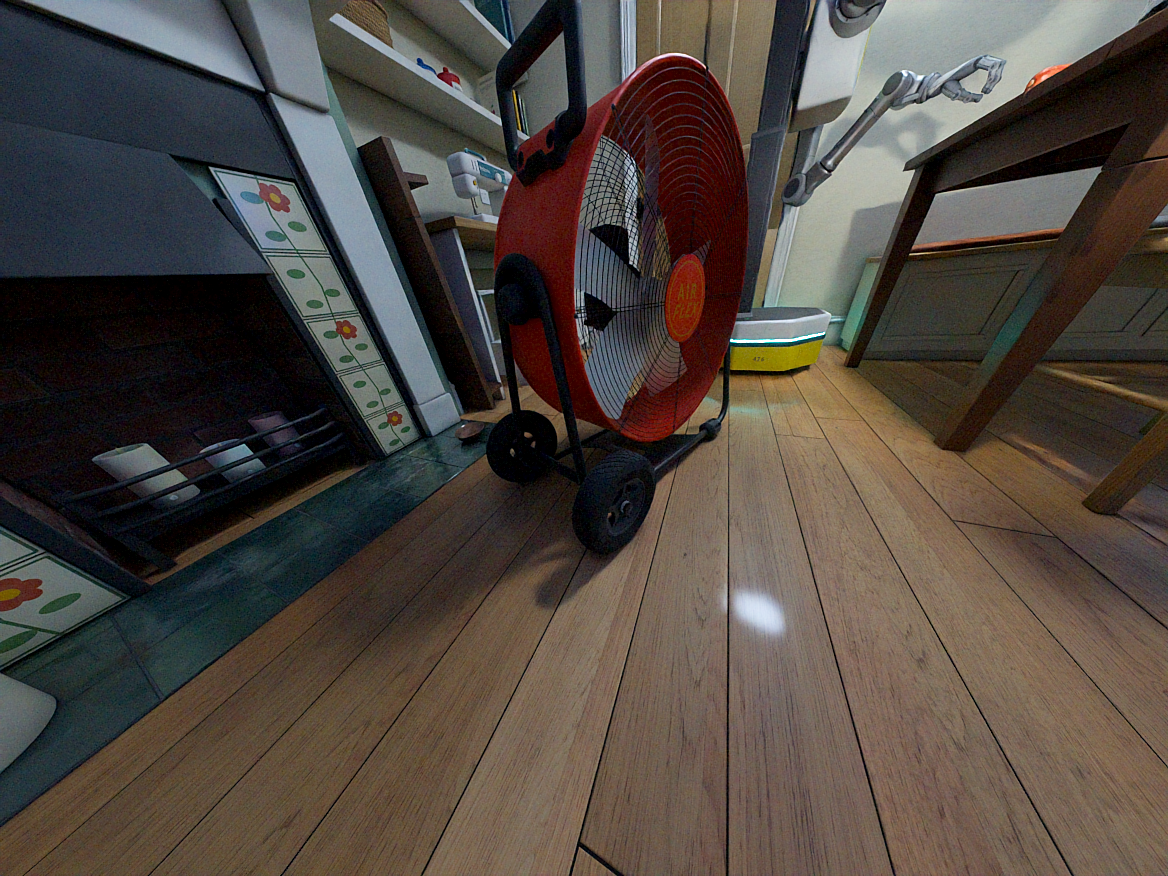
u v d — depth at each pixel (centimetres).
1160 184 43.2
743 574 48.9
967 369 116.4
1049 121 59.9
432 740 34.4
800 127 108.9
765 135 102.3
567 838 27.4
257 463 77.2
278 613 51.3
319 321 77.4
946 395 98.4
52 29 43.5
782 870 24.8
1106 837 24.6
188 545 69.8
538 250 40.9
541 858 26.5
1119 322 103.2
